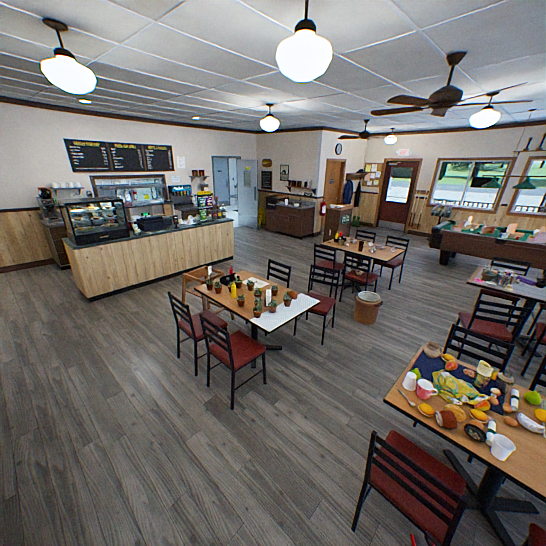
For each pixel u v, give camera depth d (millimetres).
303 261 6050
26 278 4976
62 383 2730
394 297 4545
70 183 5336
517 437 1499
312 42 1342
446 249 5596
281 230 7977
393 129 7351
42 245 5459
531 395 1694
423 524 1374
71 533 1701
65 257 5246
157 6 1615
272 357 3124
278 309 2664
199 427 2301
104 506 1809
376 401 2581
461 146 7080
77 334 3460
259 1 1520
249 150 8444
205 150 7380
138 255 4519
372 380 2825
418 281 5167
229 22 1747
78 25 1921
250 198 8327
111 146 5792
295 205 7411
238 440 2202
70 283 4812
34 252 5405
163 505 1806
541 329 2946
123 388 2672
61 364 2972
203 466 2018
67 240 4110
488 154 6778
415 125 6555
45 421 2358
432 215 7659
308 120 5944
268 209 8196
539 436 1513
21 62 2817
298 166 7689
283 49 1390
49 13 1803
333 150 7474
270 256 6315
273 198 7920
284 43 1385
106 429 2281
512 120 5951
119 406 2484
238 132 7972
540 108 4739
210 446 2154
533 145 6263
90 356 3088
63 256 5219
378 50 2141
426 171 7747
